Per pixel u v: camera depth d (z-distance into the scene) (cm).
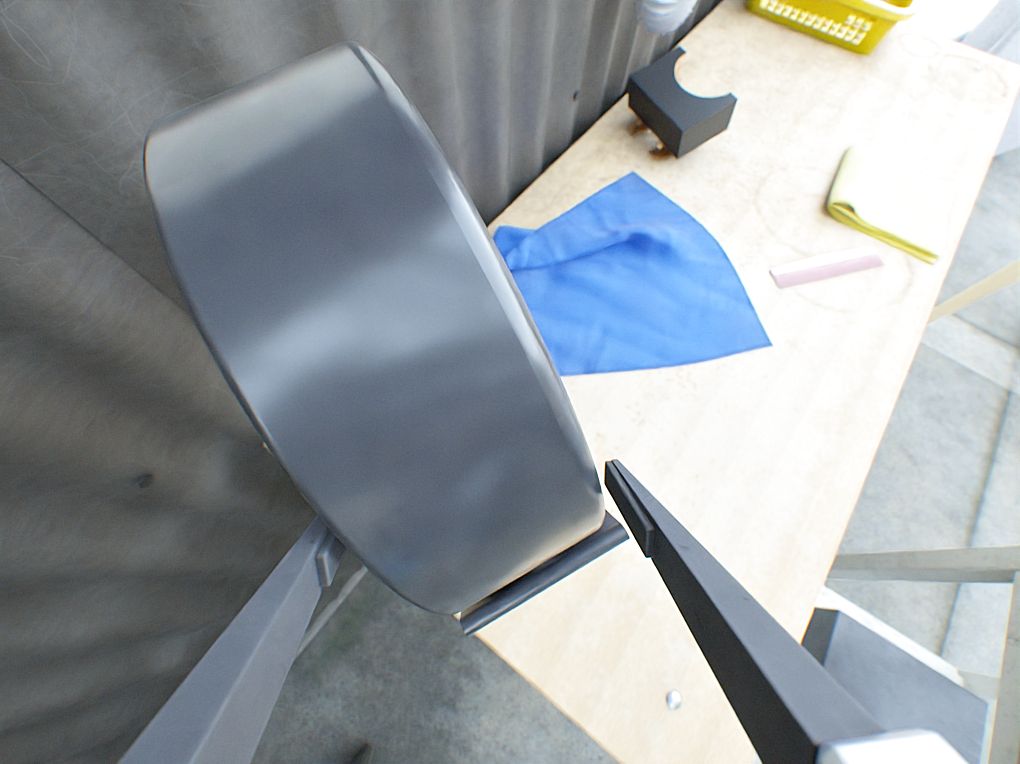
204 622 55.3
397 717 93.8
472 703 95.3
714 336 49.0
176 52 21.5
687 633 36.8
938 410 128.9
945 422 127.3
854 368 48.1
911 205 58.1
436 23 31.9
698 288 51.7
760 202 58.1
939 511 116.5
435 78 35.0
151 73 21.6
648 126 61.0
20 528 28.9
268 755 90.4
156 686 57.3
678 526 9.1
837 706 5.4
